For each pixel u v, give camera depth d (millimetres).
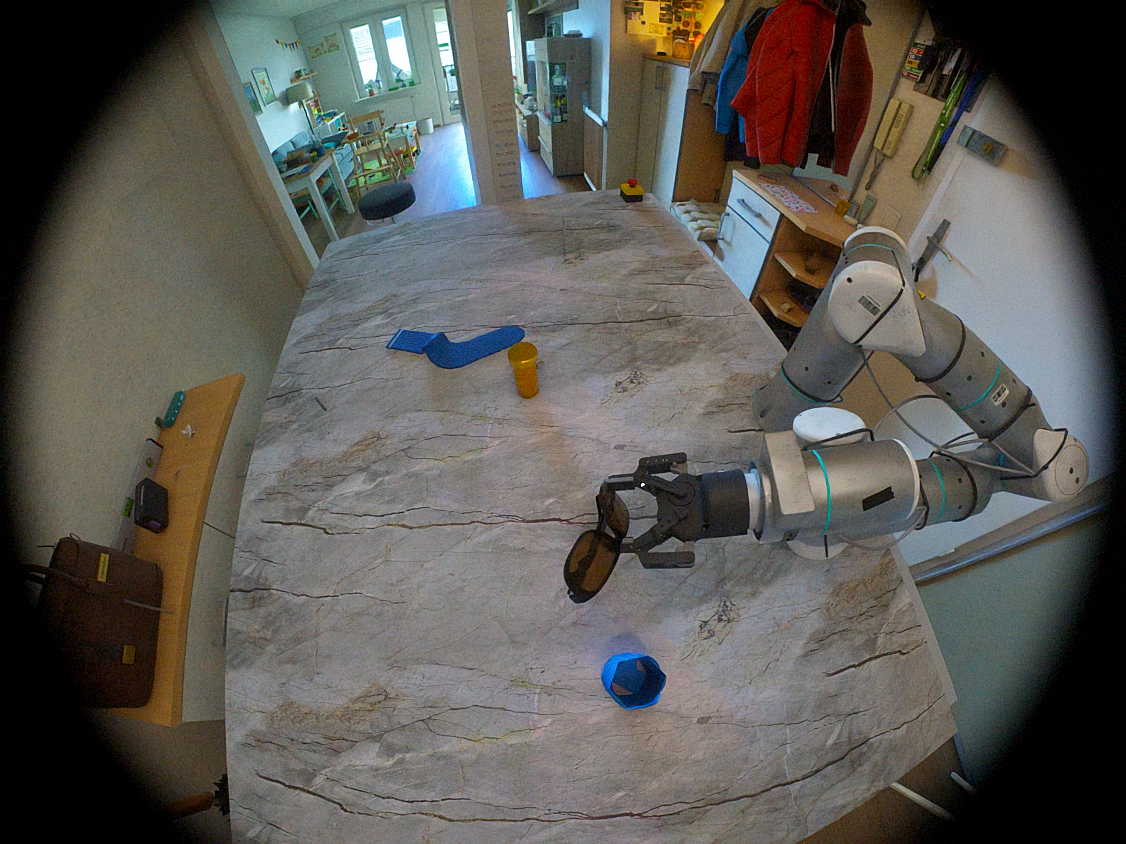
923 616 458
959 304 815
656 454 683
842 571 530
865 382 1351
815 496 322
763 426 700
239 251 1117
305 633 502
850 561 538
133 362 633
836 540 426
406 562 582
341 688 456
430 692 464
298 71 3394
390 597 547
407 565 579
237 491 742
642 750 410
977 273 718
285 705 427
